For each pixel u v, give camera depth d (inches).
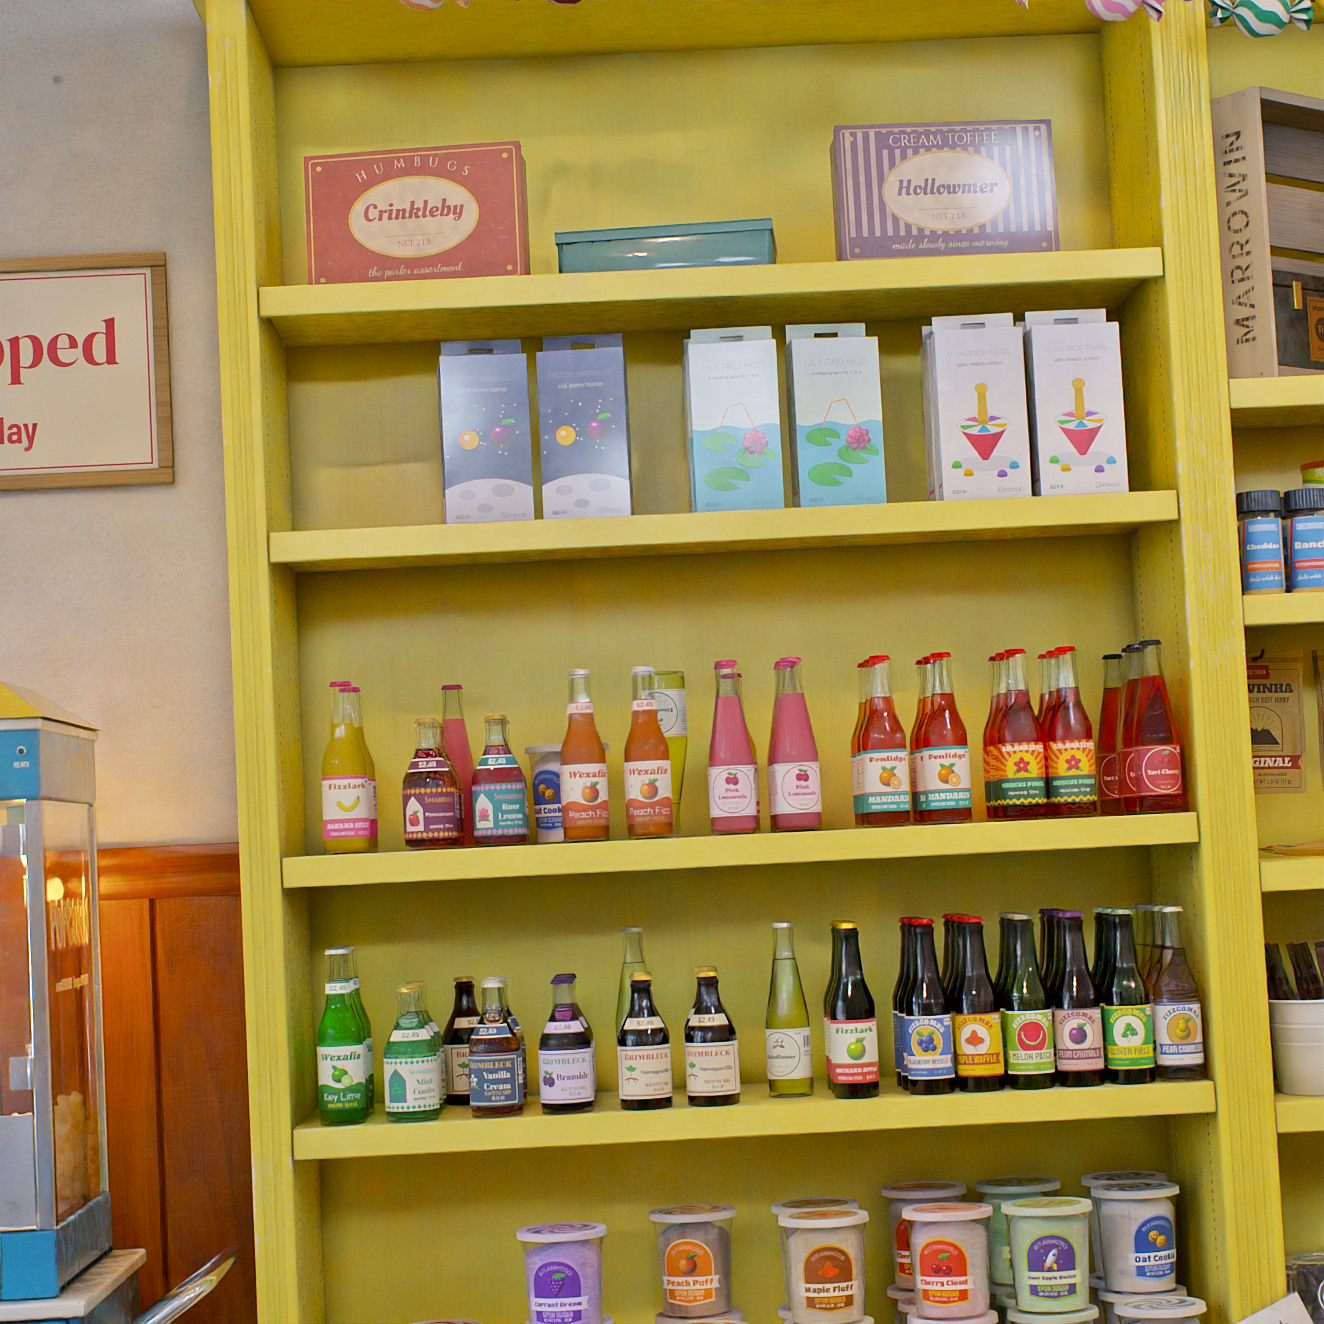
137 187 162.53
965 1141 158.19
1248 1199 144.49
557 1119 144.12
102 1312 141.62
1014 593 160.39
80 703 160.41
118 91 162.90
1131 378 158.12
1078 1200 146.66
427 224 149.41
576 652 159.61
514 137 161.58
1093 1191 150.66
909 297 154.57
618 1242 157.38
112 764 160.21
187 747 160.37
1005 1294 151.44
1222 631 146.48
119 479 160.71
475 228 149.11
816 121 162.03
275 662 147.06
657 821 145.82
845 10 155.90
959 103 162.28
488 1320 156.93
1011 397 147.61
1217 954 145.21
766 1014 158.43
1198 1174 150.48
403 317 153.07
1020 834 145.65
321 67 161.62
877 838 145.48
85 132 162.69
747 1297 157.32
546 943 158.44
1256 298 148.73
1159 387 150.69
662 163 161.66
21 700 139.64
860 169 149.41
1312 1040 147.19
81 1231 143.25
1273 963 151.45
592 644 159.66
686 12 154.78
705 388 147.98
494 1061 144.47
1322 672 158.28
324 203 150.11
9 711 138.55
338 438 160.16
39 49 162.97
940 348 147.83
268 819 144.62
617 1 152.16
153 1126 157.97
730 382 147.96
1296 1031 147.66
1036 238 149.71
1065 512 146.86
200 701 160.57
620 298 147.14
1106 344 147.87
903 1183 157.34
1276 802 159.89
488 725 159.22
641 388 160.74
